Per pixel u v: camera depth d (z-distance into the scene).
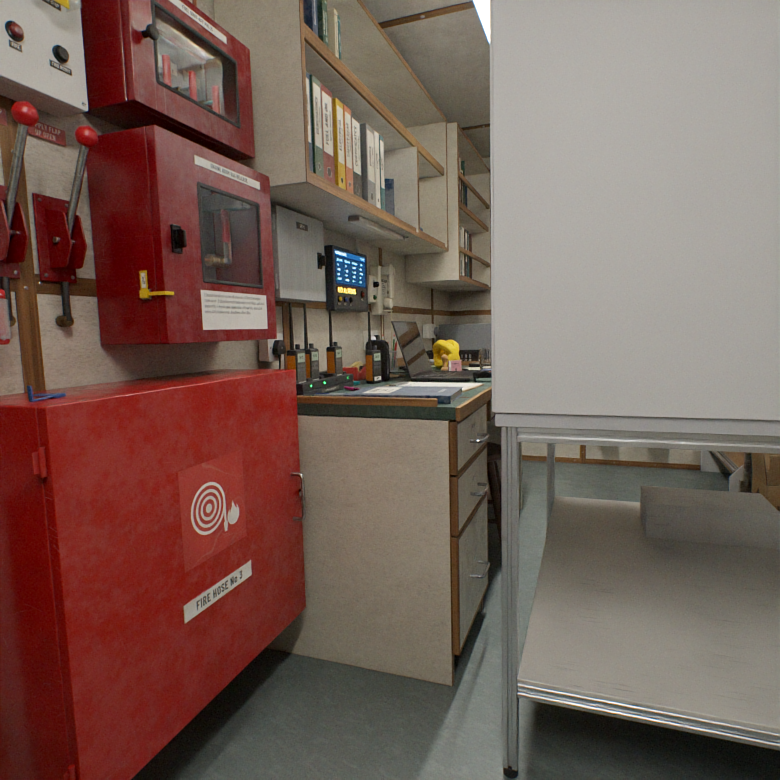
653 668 1.143
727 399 0.924
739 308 0.904
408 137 2.240
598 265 0.969
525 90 0.978
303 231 1.773
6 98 0.960
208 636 1.121
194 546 1.077
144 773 1.187
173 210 1.095
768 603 1.392
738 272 0.899
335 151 1.690
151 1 1.085
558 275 0.994
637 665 1.154
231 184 1.268
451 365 2.376
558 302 0.999
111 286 1.122
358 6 1.752
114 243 1.107
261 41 1.437
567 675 1.127
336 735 1.284
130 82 1.051
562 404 1.016
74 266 1.057
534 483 3.292
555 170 0.976
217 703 1.406
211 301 1.207
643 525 1.915
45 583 0.822
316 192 1.550
